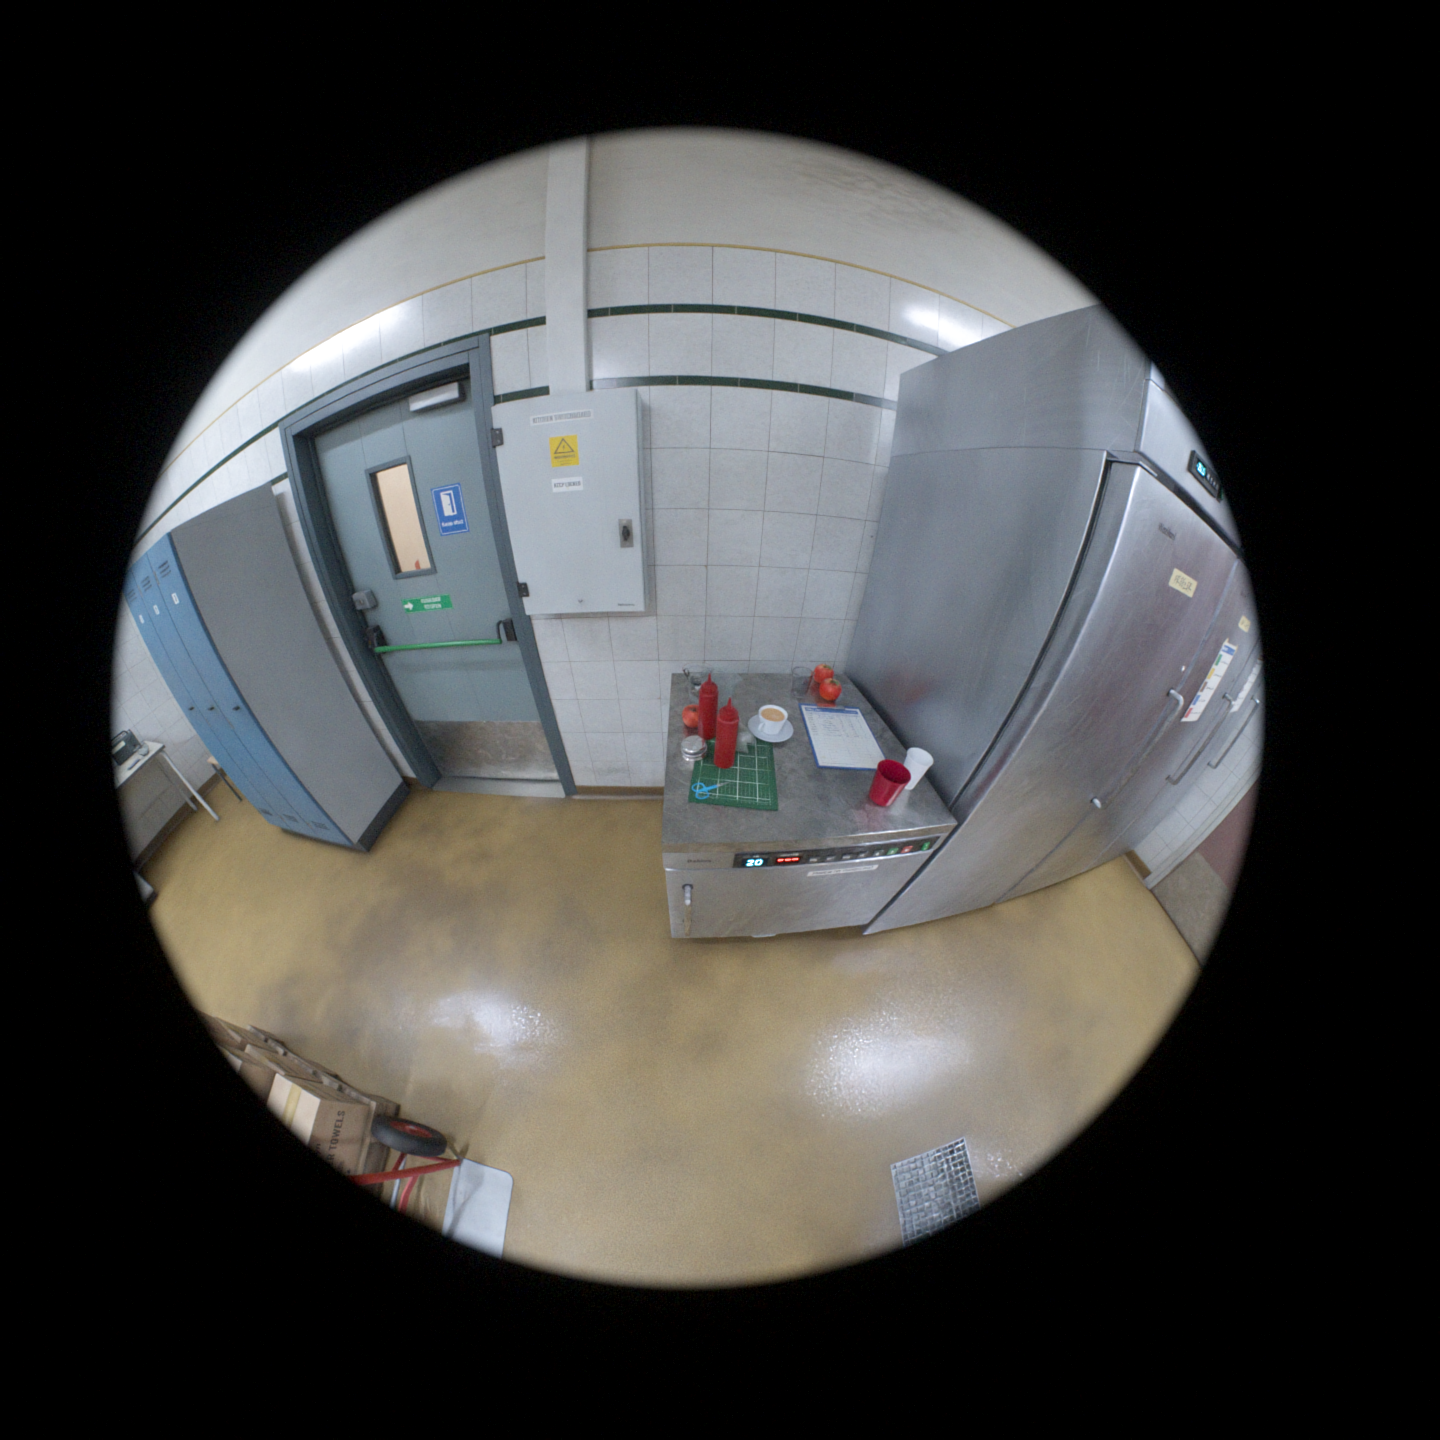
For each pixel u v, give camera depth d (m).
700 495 1.040
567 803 1.844
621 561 1.038
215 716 0.842
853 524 1.083
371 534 1.114
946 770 0.764
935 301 0.599
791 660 1.406
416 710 1.664
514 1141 0.593
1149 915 0.885
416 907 1.244
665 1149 0.628
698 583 1.217
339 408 0.723
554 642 1.344
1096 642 0.403
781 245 0.561
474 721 1.710
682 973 1.129
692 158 0.366
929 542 0.788
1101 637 0.396
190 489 0.666
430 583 1.268
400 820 1.648
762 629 1.325
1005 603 0.564
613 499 0.928
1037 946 1.003
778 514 1.073
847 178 0.369
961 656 0.711
